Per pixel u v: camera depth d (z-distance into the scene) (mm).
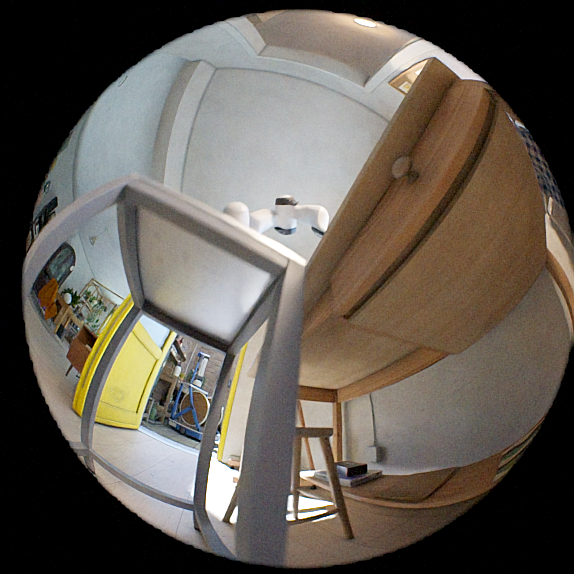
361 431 678
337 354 580
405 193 165
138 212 217
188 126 1034
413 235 158
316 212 712
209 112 1005
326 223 735
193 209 214
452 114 69
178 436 1221
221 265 304
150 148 1137
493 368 260
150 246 274
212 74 609
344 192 1675
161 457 459
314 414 1165
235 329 460
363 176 205
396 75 315
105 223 1777
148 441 584
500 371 228
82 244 2010
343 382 836
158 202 181
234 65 552
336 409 848
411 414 489
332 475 292
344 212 247
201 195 1721
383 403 657
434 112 101
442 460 234
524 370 132
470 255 152
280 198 738
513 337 220
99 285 3199
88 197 83
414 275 186
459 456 186
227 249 241
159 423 1324
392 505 125
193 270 316
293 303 215
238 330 462
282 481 74
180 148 1172
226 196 1751
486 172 76
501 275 161
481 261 154
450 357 449
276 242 2181
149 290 375
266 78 779
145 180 178
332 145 1326
